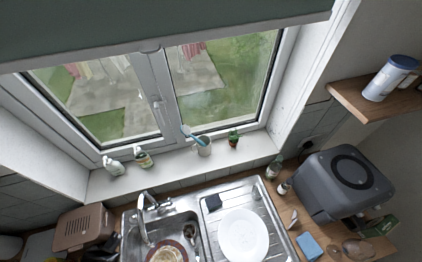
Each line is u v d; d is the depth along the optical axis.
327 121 0.877
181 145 1.024
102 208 0.834
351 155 0.802
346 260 0.810
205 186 1.050
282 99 0.864
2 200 0.668
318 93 0.688
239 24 0.450
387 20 0.505
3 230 0.859
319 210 0.829
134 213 0.961
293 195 0.998
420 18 0.531
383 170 1.178
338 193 0.707
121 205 1.000
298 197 0.980
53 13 0.341
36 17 0.339
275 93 0.889
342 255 0.822
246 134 1.090
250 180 1.060
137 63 0.593
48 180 0.695
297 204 0.968
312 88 0.659
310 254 0.820
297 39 0.676
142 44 0.419
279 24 0.471
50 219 0.902
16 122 0.618
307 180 0.853
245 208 0.969
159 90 0.709
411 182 1.039
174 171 0.954
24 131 0.641
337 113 0.840
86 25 0.369
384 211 1.235
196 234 0.996
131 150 0.946
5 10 0.321
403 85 0.588
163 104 0.760
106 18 0.369
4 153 0.555
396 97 0.588
